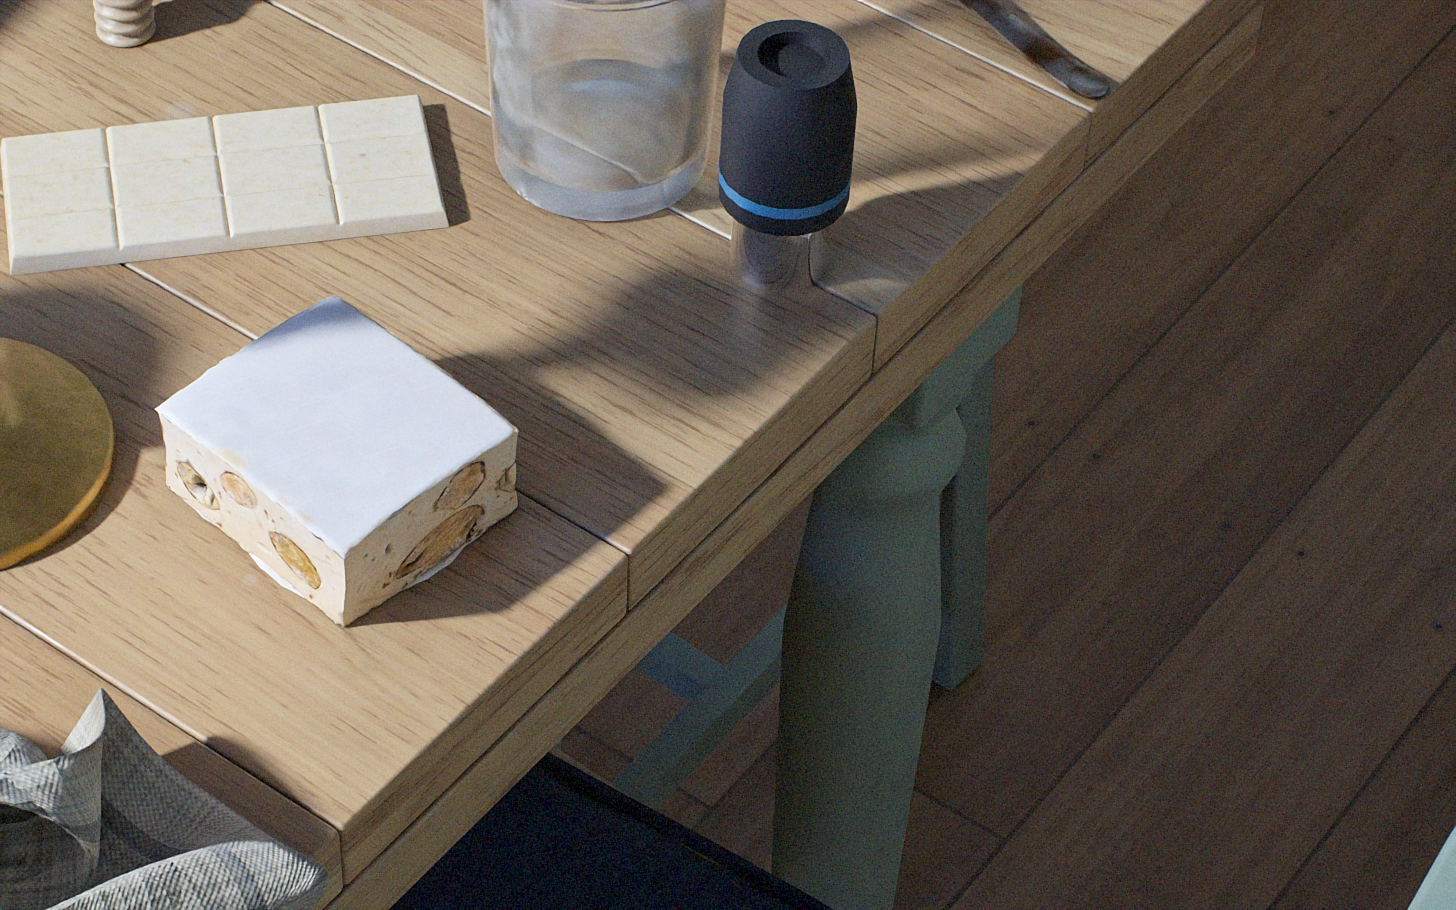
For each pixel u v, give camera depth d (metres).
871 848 1.473
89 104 1.074
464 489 0.931
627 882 1.208
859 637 1.365
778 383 0.998
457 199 1.049
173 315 1.008
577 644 0.947
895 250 1.040
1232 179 2.251
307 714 0.903
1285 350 2.138
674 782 1.644
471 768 0.929
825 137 0.976
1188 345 2.137
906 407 1.245
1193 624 1.973
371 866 0.905
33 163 1.043
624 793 1.277
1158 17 1.127
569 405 0.988
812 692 1.398
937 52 1.109
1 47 1.092
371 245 1.032
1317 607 1.986
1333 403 2.106
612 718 1.906
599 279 1.026
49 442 0.950
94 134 1.053
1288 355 2.135
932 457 1.299
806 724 1.416
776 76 0.968
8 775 0.821
